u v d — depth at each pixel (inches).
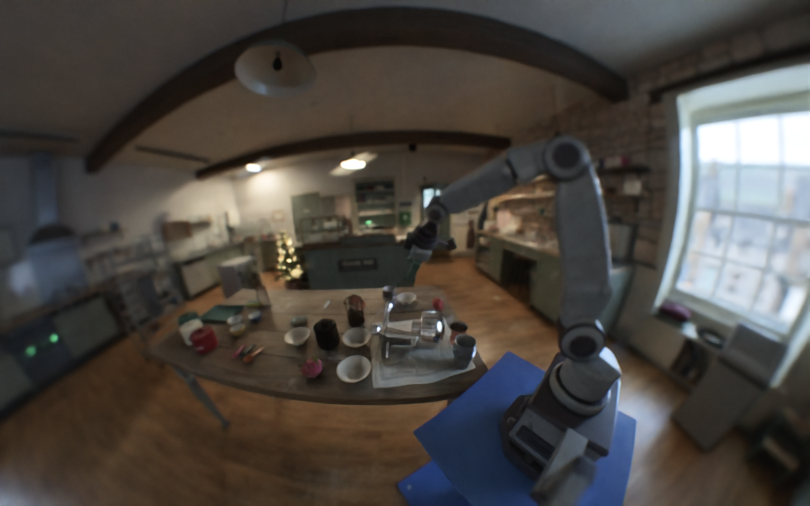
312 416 38.74
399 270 105.72
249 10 19.20
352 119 95.07
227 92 46.15
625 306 45.32
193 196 115.28
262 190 169.99
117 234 52.08
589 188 6.65
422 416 39.54
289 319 37.19
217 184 142.80
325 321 28.18
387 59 48.62
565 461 4.85
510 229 115.23
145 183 69.04
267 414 36.76
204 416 29.90
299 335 30.86
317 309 41.92
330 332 27.43
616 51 20.60
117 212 51.06
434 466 26.35
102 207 40.60
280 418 36.46
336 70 51.82
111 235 47.98
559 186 7.82
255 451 26.00
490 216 167.53
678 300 27.27
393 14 28.00
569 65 30.53
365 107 82.83
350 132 113.78
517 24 27.30
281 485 20.29
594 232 6.93
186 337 23.59
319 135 111.56
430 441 13.08
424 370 23.75
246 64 19.48
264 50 19.28
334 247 99.88
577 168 6.65
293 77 27.35
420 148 157.65
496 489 7.78
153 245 77.53
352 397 19.62
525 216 116.11
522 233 97.70
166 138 54.60
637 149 35.07
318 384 21.29
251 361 23.77
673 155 21.80
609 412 6.09
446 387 20.51
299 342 27.84
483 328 74.69
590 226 7.02
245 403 38.37
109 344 34.81
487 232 133.18
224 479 17.24
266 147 112.76
